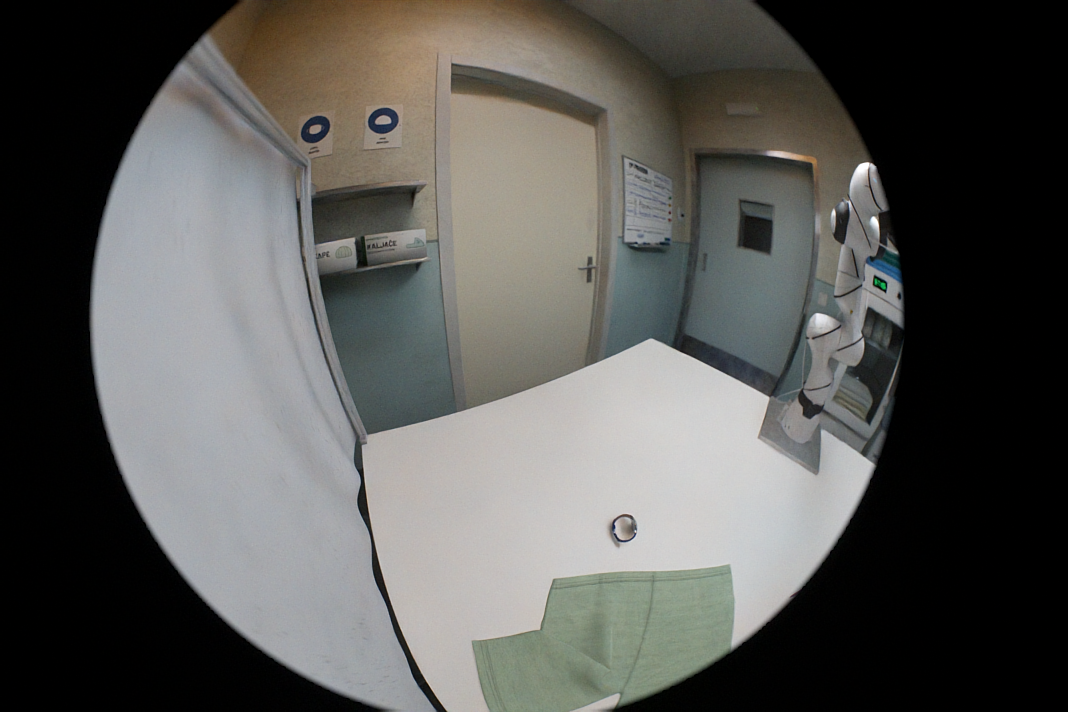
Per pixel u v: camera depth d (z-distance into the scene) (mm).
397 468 505
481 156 1021
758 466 328
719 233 1607
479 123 955
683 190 1663
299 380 313
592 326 1669
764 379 1320
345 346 922
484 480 488
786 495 196
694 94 1143
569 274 1464
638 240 1500
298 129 552
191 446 62
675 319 2115
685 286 1945
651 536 296
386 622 149
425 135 796
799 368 907
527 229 1249
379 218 838
